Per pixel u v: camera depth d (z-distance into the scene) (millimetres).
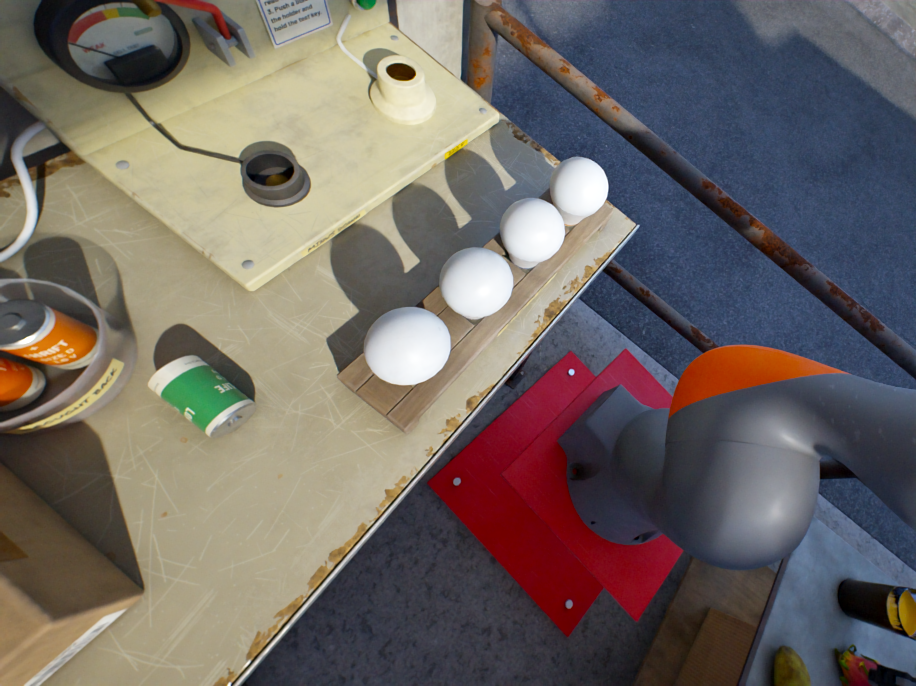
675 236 1731
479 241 488
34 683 263
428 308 409
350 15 486
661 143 735
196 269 386
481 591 1083
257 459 351
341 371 366
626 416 706
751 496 428
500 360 446
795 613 769
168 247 386
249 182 393
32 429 299
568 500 769
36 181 371
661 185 1809
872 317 748
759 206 1964
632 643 1150
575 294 506
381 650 980
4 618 226
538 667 1064
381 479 374
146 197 380
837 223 2106
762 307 1744
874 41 2988
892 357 758
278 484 350
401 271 447
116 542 308
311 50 479
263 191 397
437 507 1118
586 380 1367
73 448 318
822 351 1764
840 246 2049
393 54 525
